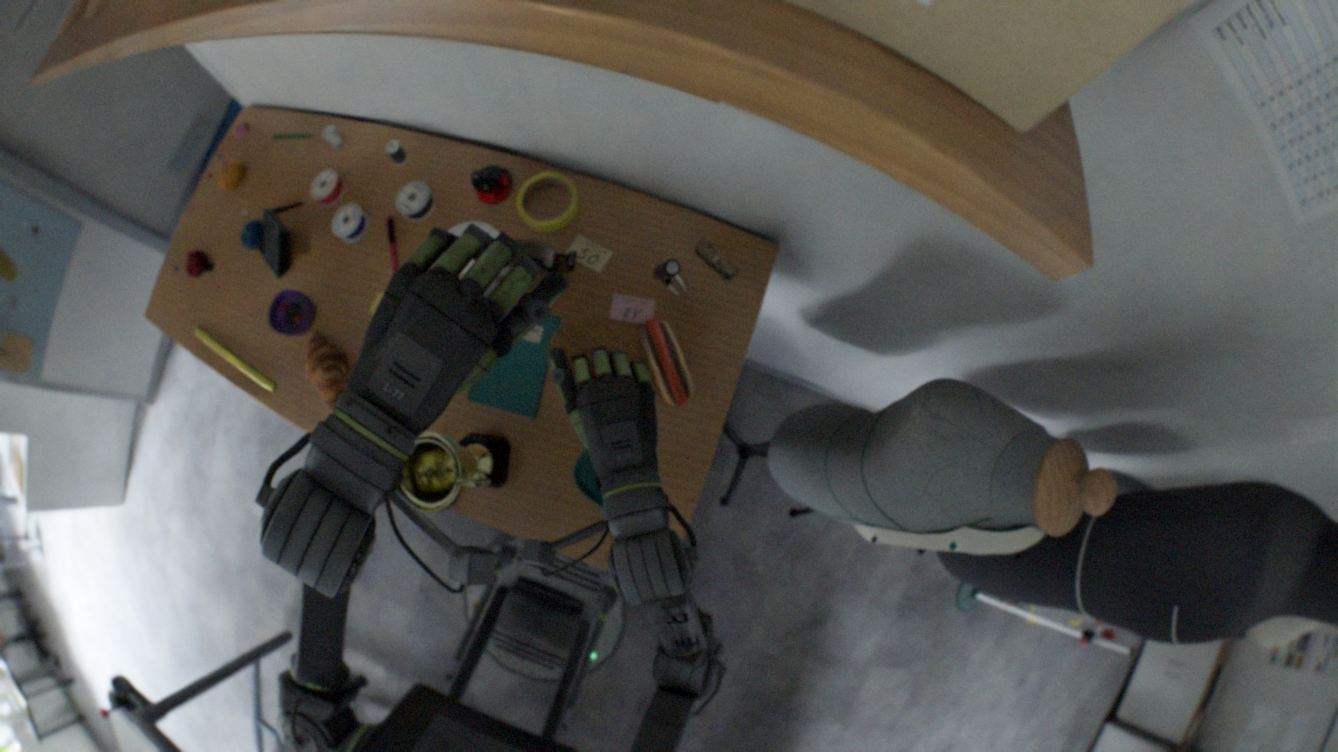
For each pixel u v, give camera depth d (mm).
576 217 661
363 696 1235
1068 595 465
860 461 523
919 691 1482
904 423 423
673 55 107
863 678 1470
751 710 1410
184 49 790
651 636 1421
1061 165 112
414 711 442
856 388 1389
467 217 642
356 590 1310
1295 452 302
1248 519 173
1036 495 307
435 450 458
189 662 1063
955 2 80
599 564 596
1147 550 328
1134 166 241
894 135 106
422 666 1299
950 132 105
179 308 549
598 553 598
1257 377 296
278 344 577
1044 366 699
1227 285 247
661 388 608
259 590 1233
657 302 656
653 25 99
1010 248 125
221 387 1328
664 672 520
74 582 873
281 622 1228
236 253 583
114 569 1025
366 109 623
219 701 1062
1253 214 157
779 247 723
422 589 1350
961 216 124
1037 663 1557
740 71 105
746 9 103
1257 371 288
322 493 200
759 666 1441
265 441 1335
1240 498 201
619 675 1386
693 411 640
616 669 1388
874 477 483
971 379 928
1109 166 263
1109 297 424
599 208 667
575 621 1095
